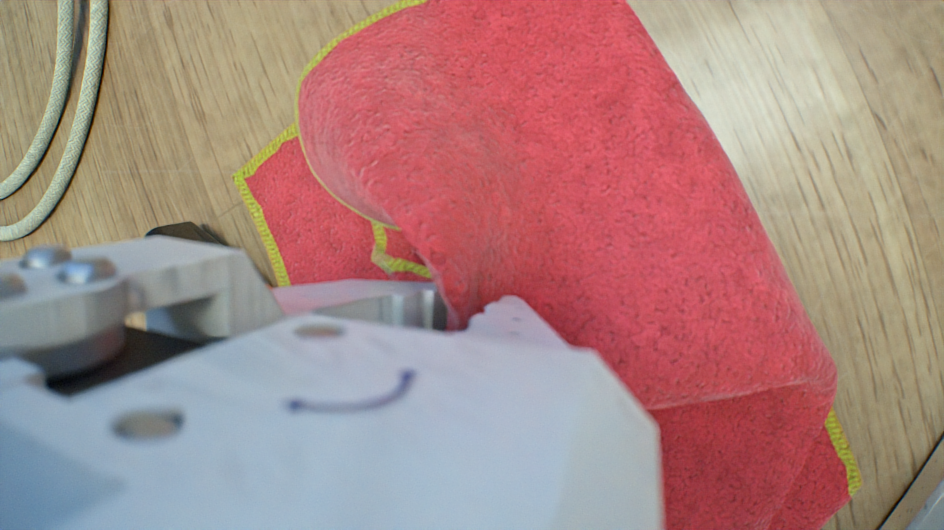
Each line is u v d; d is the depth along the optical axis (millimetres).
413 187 107
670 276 114
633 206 121
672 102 120
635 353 112
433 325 108
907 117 117
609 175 124
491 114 128
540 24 131
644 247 117
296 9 157
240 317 64
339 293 94
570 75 129
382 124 116
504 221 118
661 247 116
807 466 128
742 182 132
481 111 128
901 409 126
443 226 103
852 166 123
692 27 129
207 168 174
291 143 161
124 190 186
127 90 180
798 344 108
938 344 121
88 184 192
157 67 175
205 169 174
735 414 131
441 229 102
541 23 131
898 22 113
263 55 162
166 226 158
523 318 90
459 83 129
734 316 109
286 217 164
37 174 202
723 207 115
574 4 127
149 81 177
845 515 133
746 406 130
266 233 166
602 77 126
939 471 117
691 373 110
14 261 50
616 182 123
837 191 125
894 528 123
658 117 121
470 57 133
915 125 116
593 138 126
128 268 51
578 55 128
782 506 130
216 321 63
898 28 114
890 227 122
